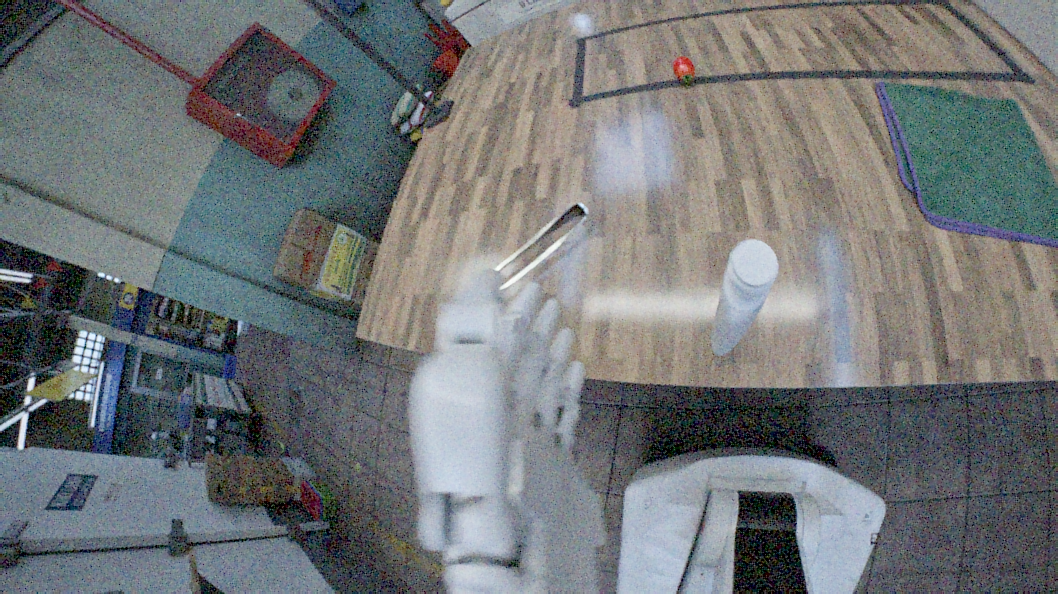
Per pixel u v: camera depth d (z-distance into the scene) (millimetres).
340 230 1480
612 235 302
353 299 1547
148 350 3008
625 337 264
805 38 227
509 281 348
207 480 1031
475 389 59
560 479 105
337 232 1463
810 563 228
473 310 80
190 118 808
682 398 829
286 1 1070
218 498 994
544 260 322
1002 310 73
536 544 73
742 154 250
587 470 895
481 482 53
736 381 203
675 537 419
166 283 777
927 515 280
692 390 821
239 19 869
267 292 1253
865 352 146
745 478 435
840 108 193
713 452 528
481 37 781
